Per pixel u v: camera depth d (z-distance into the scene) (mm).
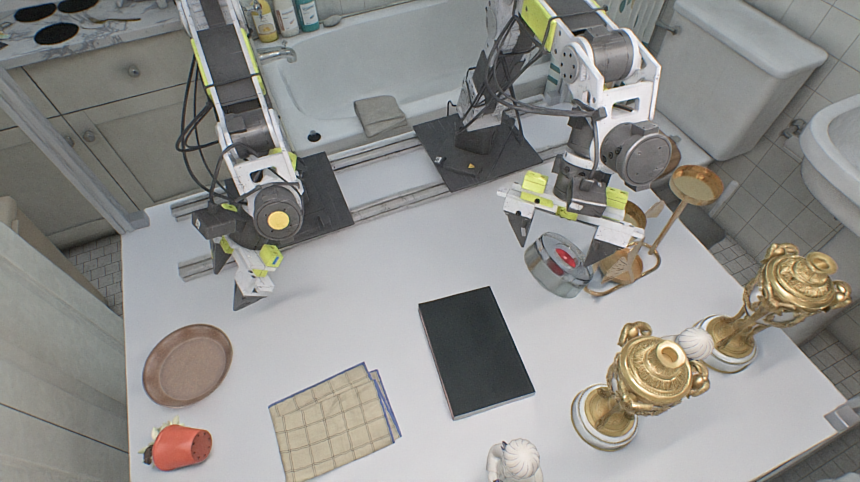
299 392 781
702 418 755
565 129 1159
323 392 780
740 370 796
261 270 683
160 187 1829
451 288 899
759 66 1358
